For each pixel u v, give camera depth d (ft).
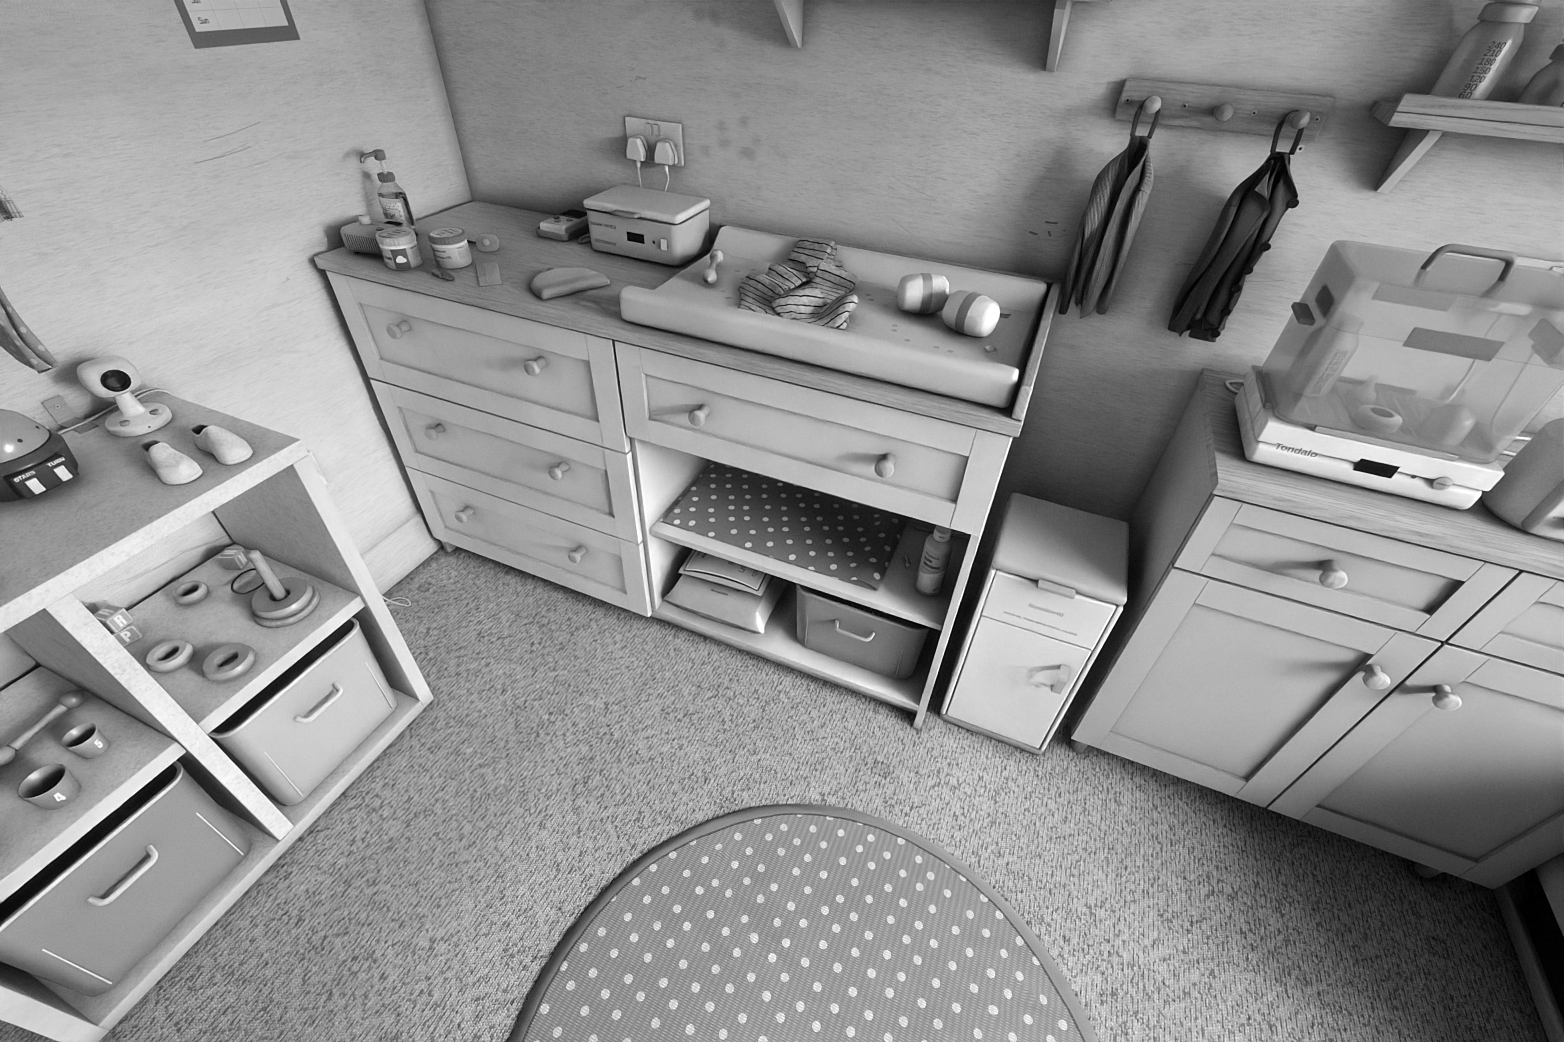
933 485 3.895
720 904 4.351
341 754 4.865
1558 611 3.185
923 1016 3.932
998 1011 3.964
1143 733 4.714
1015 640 4.613
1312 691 3.974
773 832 4.717
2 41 3.238
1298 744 4.211
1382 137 3.477
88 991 3.722
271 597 4.354
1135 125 3.675
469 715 5.353
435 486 5.987
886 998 3.993
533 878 4.445
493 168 5.729
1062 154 4.068
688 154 4.984
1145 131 3.846
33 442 3.298
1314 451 3.373
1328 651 3.780
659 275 4.743
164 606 4.400
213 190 4.198
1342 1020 4.006
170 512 3.300
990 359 3.736
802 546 5.196
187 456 3.502
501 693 5.519
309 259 4.855
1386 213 3.646
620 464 4.828
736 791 4.953
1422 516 3.263
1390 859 4.747
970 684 5.060
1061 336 4.701
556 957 4.092
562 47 4.882
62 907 3.434
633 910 4.305
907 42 4.042
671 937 4.196
